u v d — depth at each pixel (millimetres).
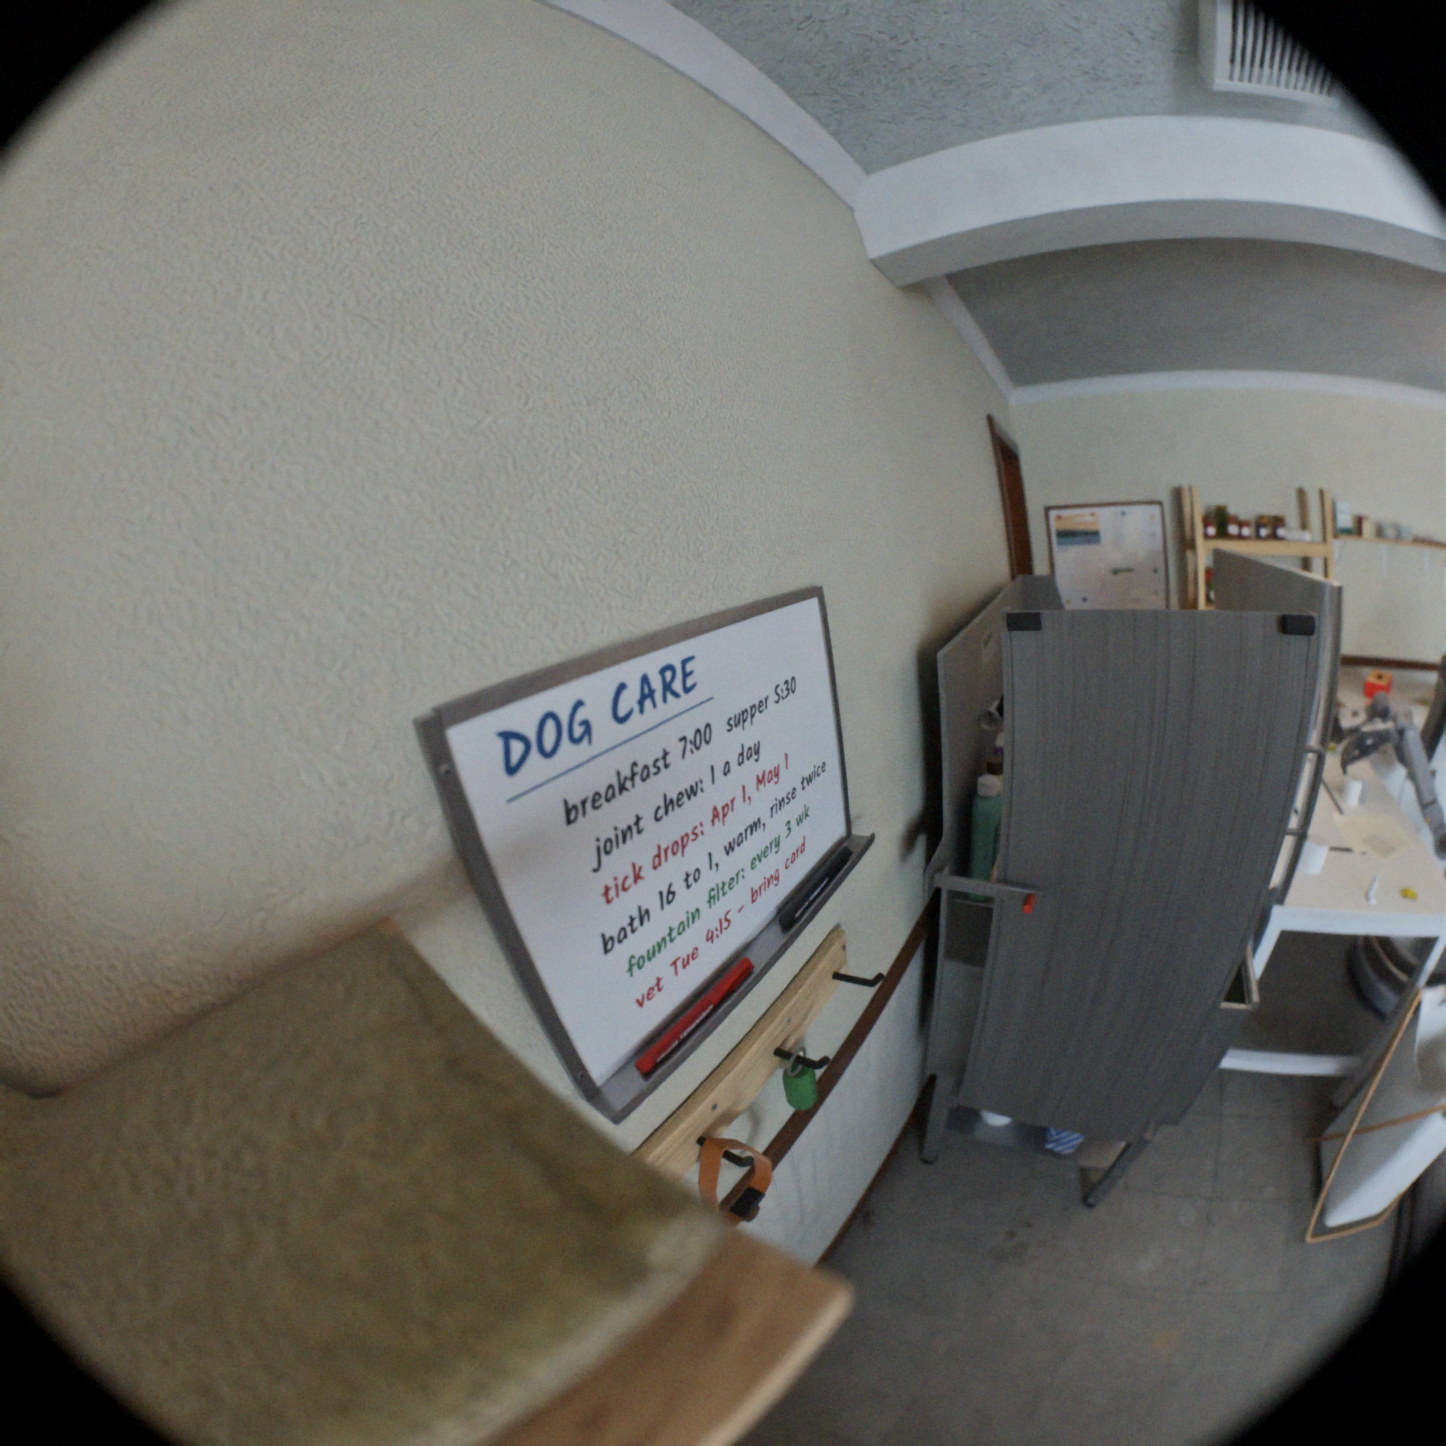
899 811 791
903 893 845
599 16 219
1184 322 1031
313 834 206
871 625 673
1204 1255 400
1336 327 536
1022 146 442
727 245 419
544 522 299
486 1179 78
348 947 176
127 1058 96
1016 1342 471
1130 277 855
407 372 220
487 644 277
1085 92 265
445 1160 82
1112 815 517
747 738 447
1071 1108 631
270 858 188
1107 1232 646
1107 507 2138
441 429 242
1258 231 281
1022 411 2253
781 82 397
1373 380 683
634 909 354
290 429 180
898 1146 1148
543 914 297
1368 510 1026
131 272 85
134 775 138
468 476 258
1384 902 454
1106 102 266
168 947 143
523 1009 296
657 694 364
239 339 147
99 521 115
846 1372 542
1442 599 732
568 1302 51
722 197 409
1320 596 522
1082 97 280
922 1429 324
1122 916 530
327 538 204
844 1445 334
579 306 299
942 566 957
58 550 100
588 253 297
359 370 200
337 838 215
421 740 241
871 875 717
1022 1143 929
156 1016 130
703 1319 59
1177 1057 485
